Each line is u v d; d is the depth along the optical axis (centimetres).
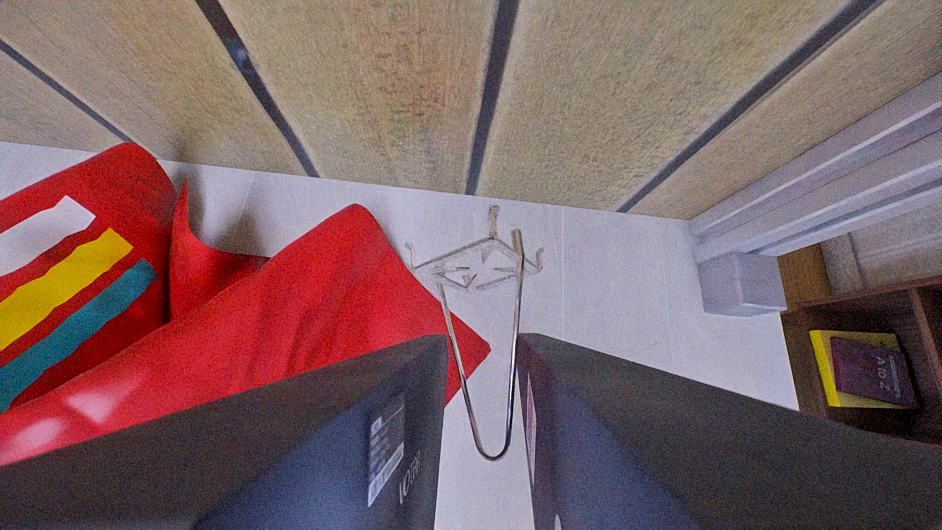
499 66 16.7
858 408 100.9
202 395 14.3
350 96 19.3
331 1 14.3
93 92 20.6
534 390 6.8
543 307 26.5
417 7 14.3
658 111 18.5
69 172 17.9
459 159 24.1
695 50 15.1
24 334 14.7
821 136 19.3
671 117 18.9
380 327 23.6
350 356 21.8
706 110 18.2
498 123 20.4
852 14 13.2
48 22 16.3
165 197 21.9
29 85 20.5
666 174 23.9
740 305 24.3
